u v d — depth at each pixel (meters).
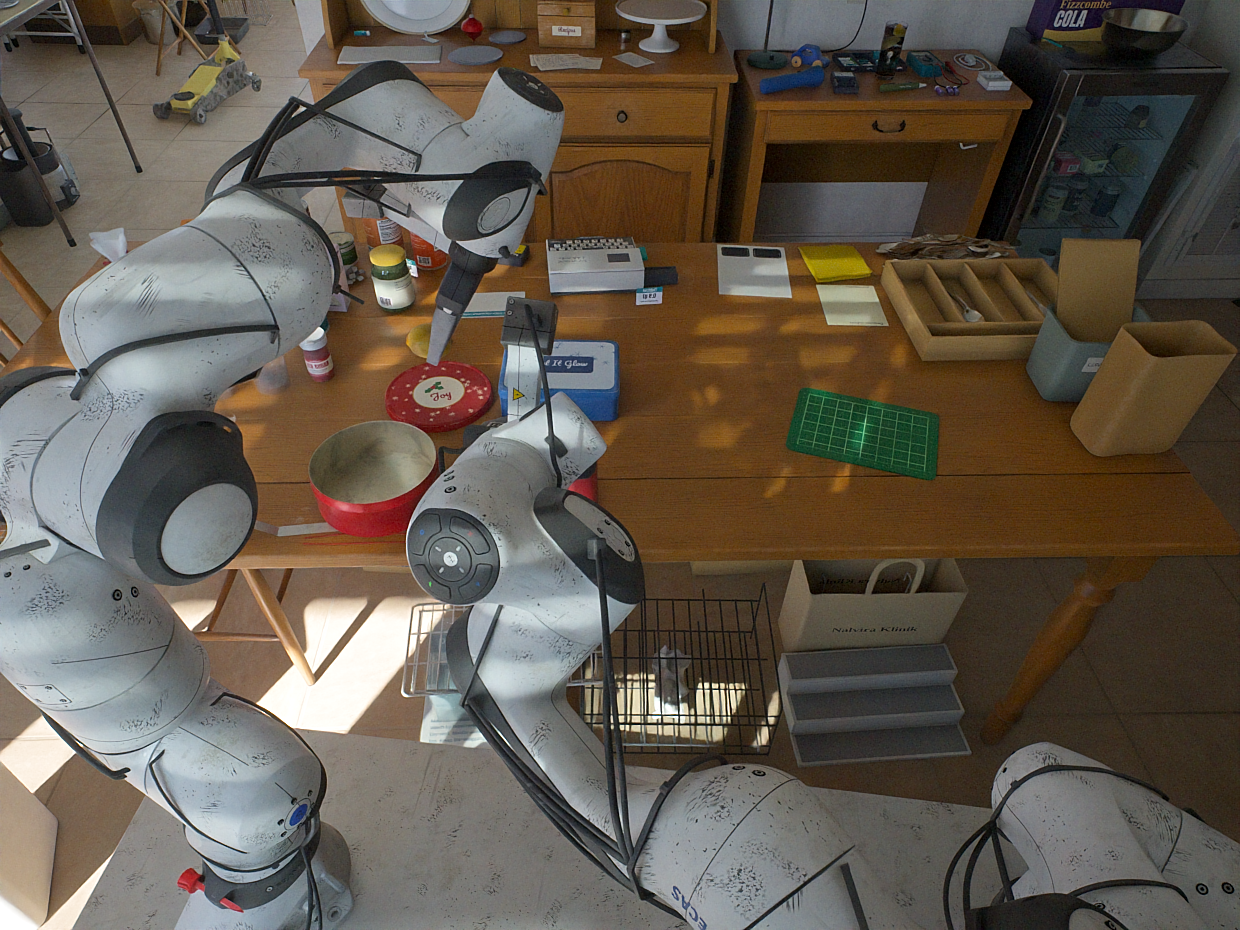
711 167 2.621
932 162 3.060
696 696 1.841
